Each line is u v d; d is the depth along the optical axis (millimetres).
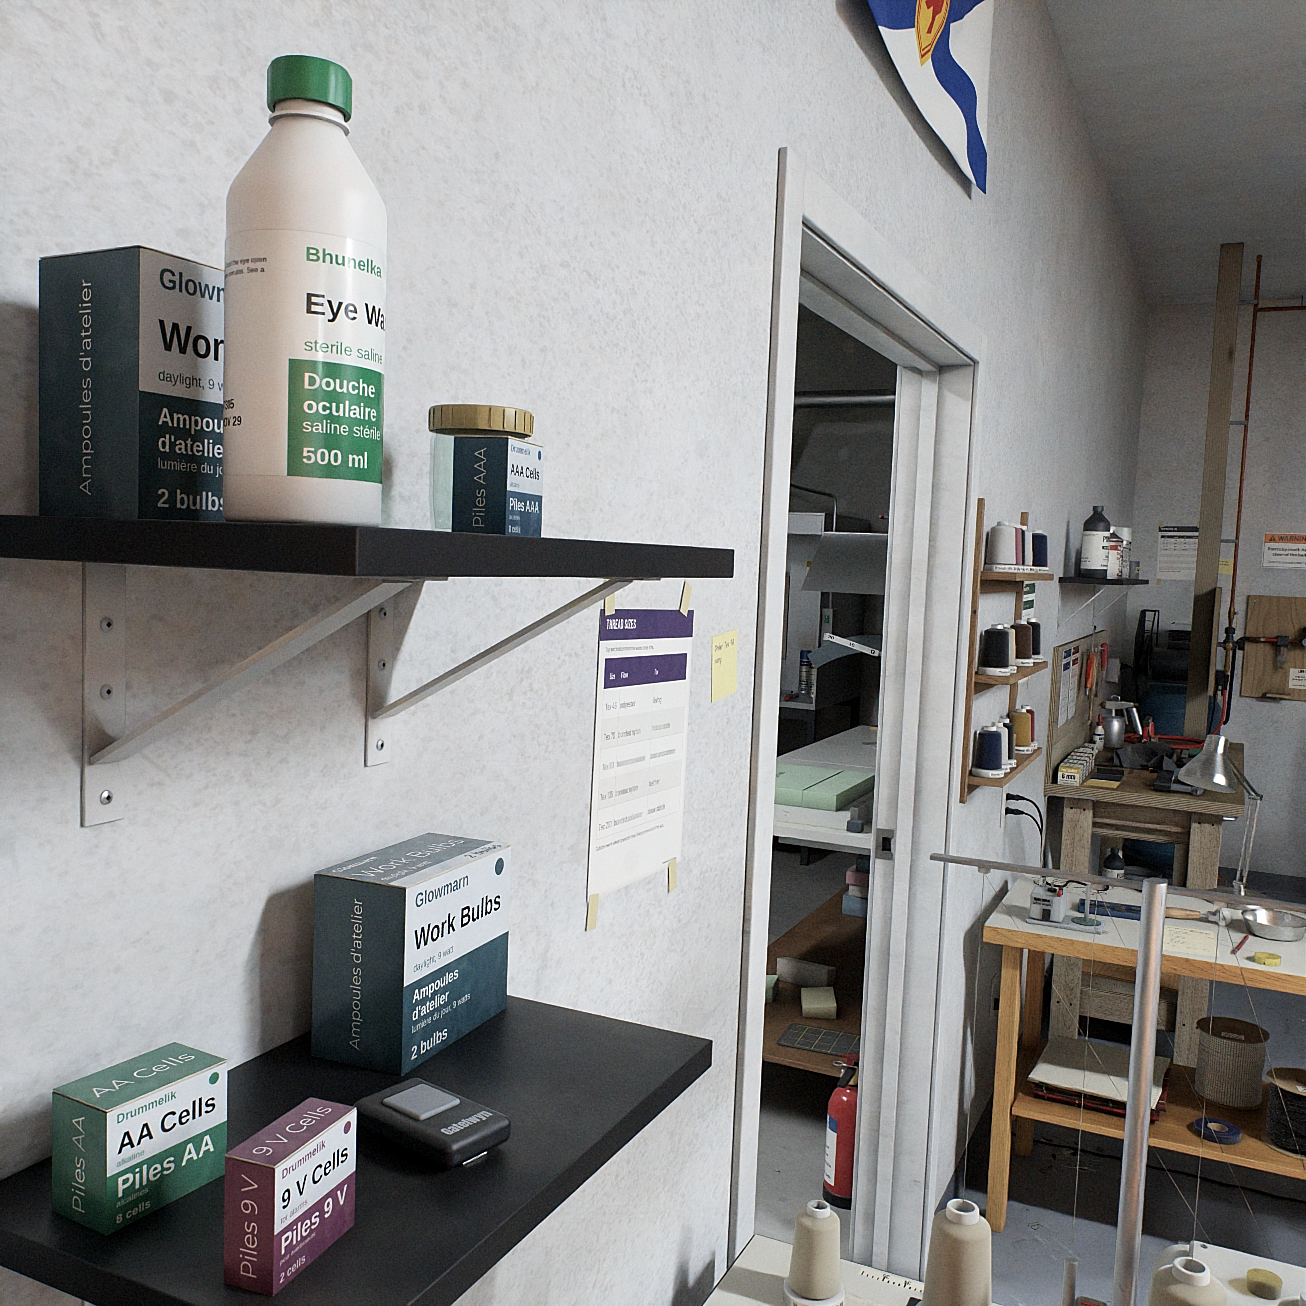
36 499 605
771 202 1467
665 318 1229
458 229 904
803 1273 1365
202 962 727
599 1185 1234
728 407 1392
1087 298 4165
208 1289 530
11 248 583
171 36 659
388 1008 751
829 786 3665
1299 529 6153
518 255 979
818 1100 3651
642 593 1226
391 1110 665
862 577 4071
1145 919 859
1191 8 3041
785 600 7056
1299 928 2835
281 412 496
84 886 647
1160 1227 3015
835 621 6413
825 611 6377
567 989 1143
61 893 634
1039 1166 3300
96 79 619
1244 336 6208
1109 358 4912
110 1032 669
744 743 1515
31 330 596
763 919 1586
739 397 1420
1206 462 5231
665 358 1235
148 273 533
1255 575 6250
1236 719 6327
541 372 1023
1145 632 6414
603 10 1073
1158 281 5864
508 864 858
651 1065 781
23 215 588
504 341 970
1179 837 4001
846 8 1666
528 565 570
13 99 579
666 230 1217
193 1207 594
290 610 773
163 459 547
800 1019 3705
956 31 2190
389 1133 656
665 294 1225
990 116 2550
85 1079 593
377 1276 544
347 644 825
